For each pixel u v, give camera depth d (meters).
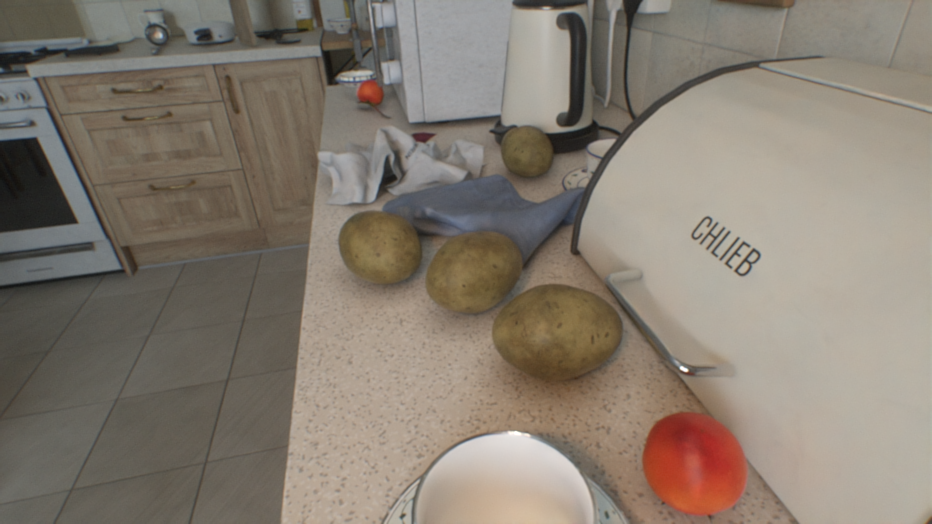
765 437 0.304
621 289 0.462
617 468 0.328
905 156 0.310
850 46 0.551
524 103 0.817
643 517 0.299
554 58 0.777
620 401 0.376
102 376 1.741
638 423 0.358
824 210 0.314
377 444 0.350
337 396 0.390
